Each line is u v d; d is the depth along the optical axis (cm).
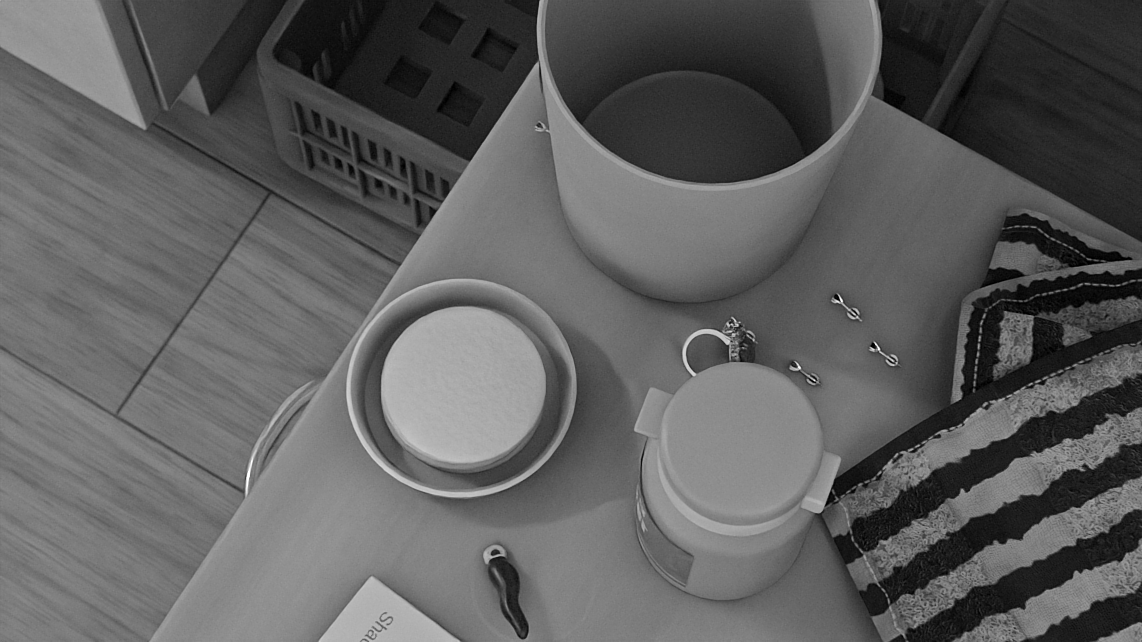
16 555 168.7
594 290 94.8
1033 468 88.6
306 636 90.3
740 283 92.9
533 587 91.1
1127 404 89.4
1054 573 87.2
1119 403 89.4
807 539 91.8
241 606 90.6
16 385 172.6
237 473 170.9
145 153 178.3
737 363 83.0
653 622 90.7
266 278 175.5
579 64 92.0
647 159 96.1
